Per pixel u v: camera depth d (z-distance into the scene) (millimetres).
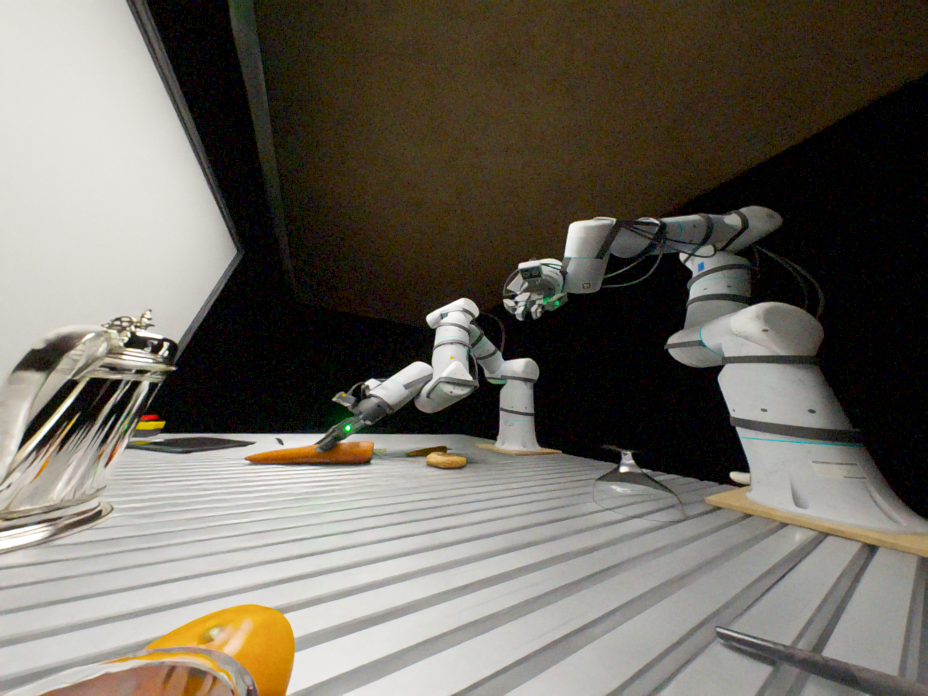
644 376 1826
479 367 3805
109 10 423
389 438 1060
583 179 1471
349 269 2563
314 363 3281
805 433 367
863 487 328
